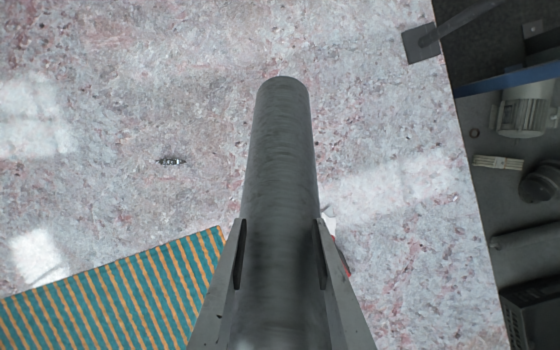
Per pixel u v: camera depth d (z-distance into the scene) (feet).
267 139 0.567
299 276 0.373
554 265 3.852
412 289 1.816
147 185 1.626
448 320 1.861
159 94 1.564
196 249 1.680
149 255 1.667
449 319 1.861
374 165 1.692
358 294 1.797
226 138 1.618
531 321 3.901
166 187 1.634
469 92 3.013
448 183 1.735
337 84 1.615
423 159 1.705
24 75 1.509
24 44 1.489
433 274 1.811
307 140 0.595
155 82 1.554
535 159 3.631
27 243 1.628
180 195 1.645
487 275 1.835
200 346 0.233
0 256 1.628
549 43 3.800
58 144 1.566
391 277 1.796
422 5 1.586
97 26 1.499
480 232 1.792
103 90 1.543
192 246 1.676
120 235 1.654
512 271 3.825
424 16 1.595
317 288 0.381
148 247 1.674
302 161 0.534
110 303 1.692
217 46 1.549
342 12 1.565
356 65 1.608
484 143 3.561
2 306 1.654
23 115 1.535
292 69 1.589
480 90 2.861
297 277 0.371
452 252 1.798
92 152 1.583
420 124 1.676
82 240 1.645
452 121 1.685
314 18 1.560
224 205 1.668
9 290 1.658
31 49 1.494
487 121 3.526
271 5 1.538
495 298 1.861
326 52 1.588
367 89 1.629
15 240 1.621
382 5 1.573
